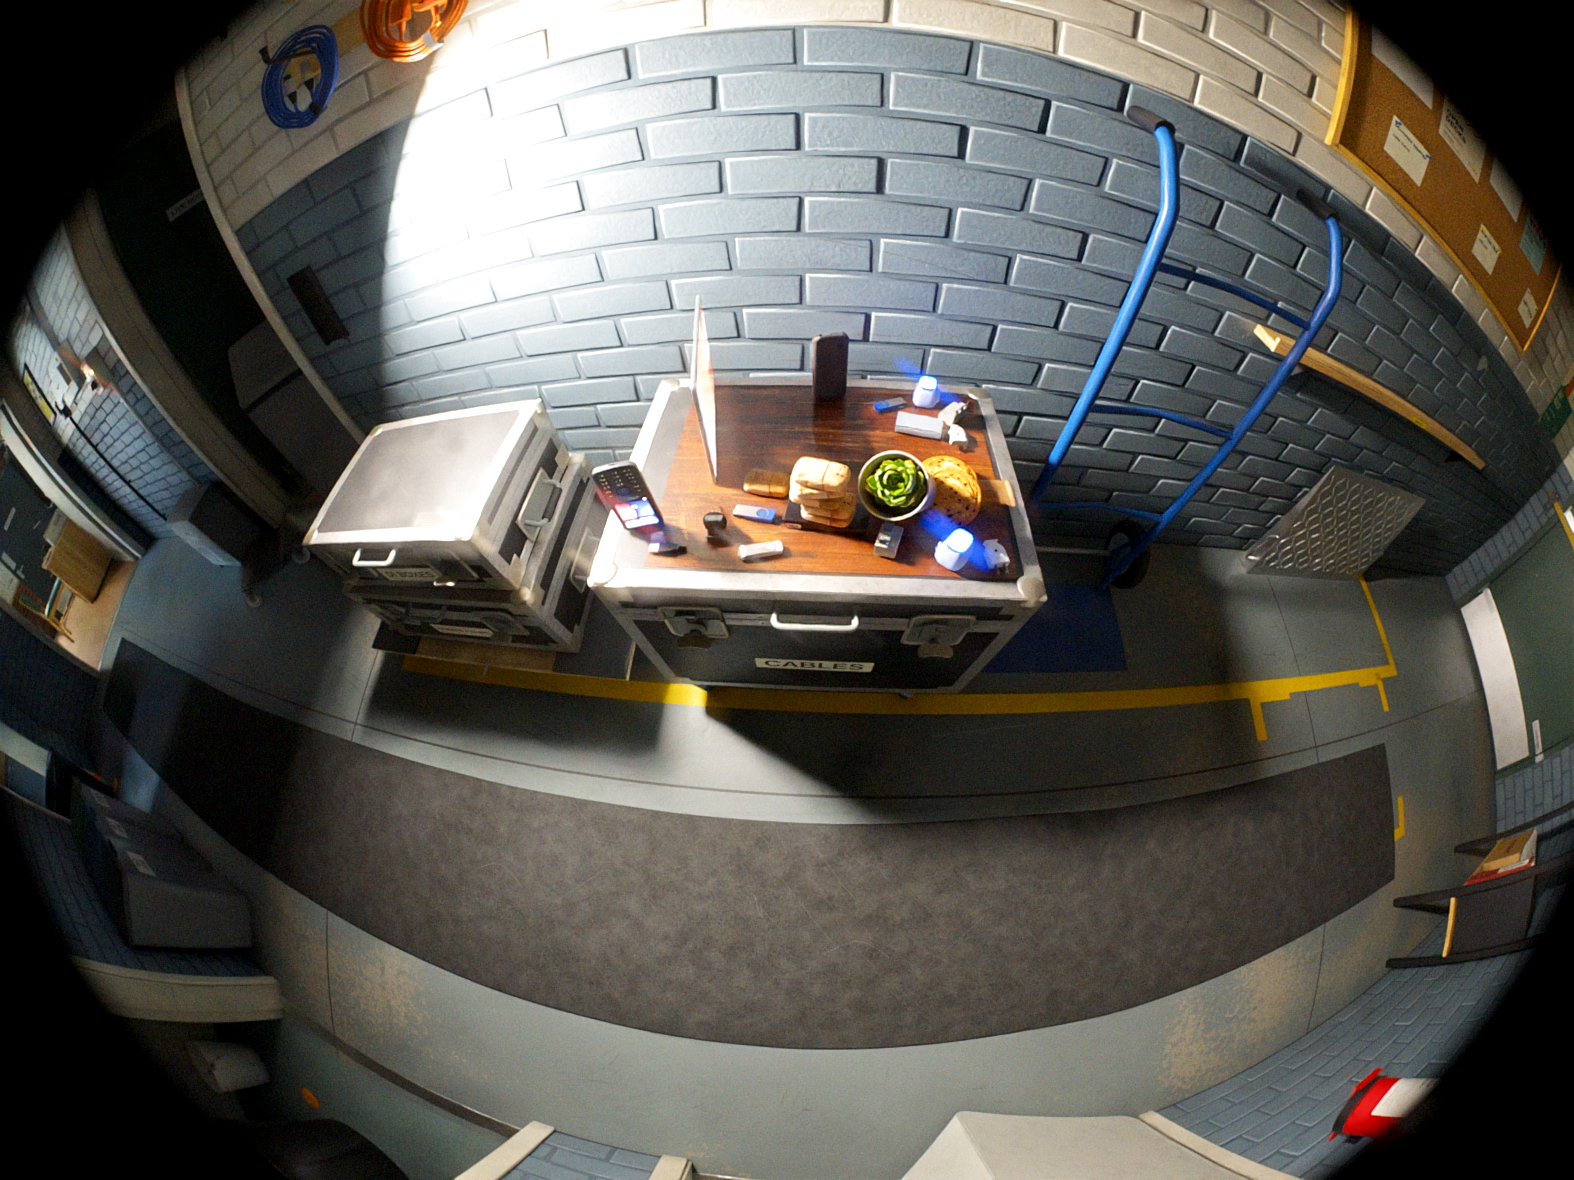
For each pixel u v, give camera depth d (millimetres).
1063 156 457
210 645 1141
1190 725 1020
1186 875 815
